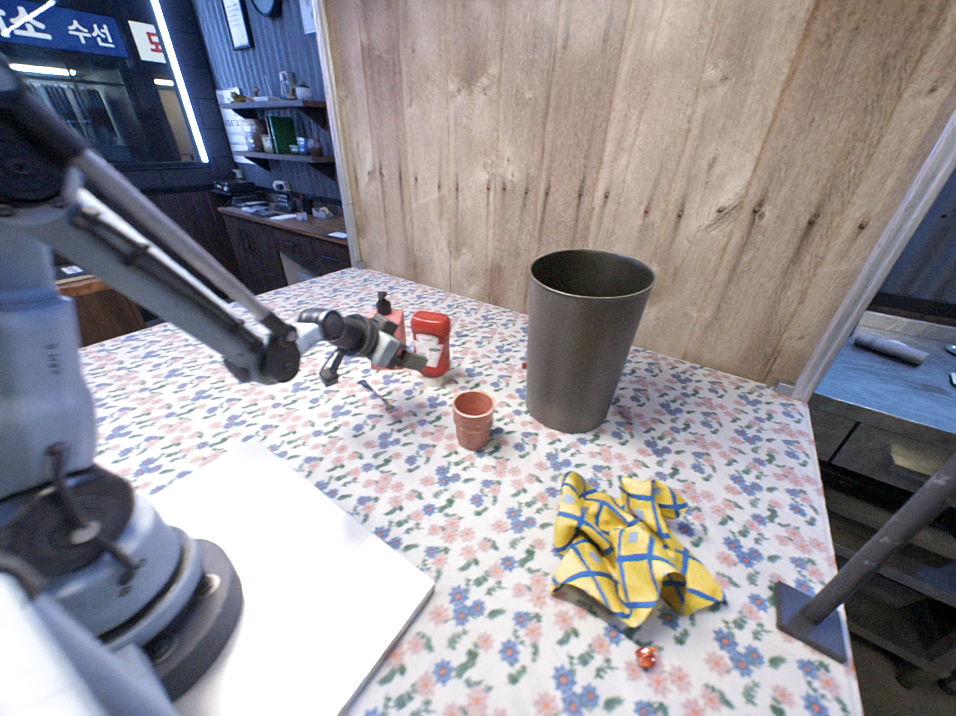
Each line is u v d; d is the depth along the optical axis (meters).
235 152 2.659
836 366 0.979
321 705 0.344
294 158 2.291
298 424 0.696
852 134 0.619
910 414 0.810
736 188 0.735
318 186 2.594
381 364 0.586
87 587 0.280
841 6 0.572
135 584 0.309
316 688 0.354
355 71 1.143
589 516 0.527
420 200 1.205
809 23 0.597
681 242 0.828
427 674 0.378
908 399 0.858
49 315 0.243
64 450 0.257
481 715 0.352
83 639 0.167
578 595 0.447
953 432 0.762
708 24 0.663
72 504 0.256
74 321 0.264
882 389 0.891
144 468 0.597
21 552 0.246
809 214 0.690
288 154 2.422
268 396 0.767
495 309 1.182
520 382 0.833
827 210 0.674
